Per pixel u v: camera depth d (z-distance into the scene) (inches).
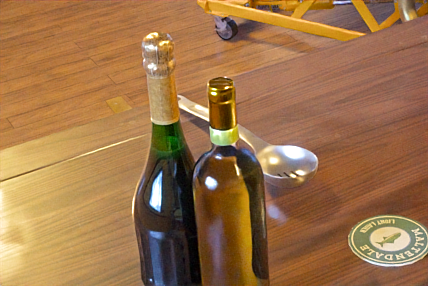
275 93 65.30
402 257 51.45
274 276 51.11
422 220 53.92
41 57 163.13
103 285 51.42
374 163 58.37
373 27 148.95
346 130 61.31
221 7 161.18
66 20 173.15
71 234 54.95
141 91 152.46
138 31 168.14
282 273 51.25
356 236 53.03
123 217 55.85
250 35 164.43
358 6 148.68
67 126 145.94
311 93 65.00
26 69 160.27
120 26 170.02
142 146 61.38
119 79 155.79
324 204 55.59
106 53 162.76
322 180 57.38
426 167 57.72
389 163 58.28
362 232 53.26
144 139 61.99
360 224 53.80
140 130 62.83
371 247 52.24
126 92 152.52
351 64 67.63
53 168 60.12
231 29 161.90
